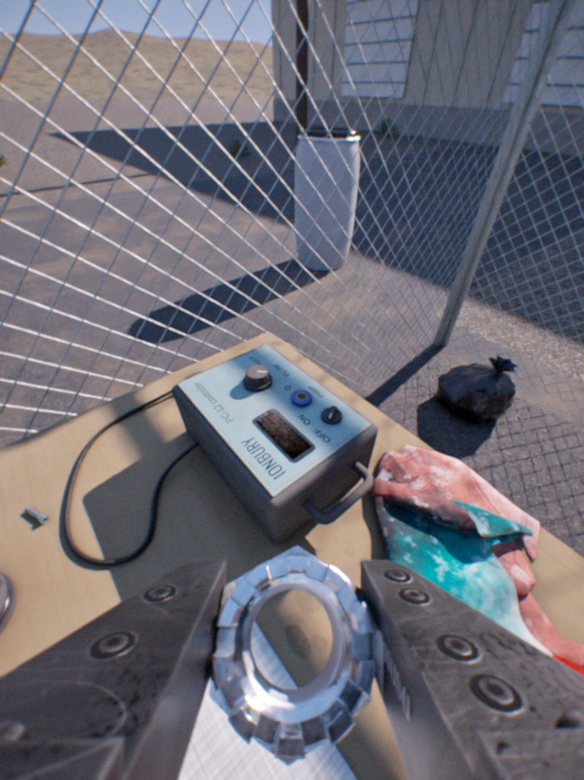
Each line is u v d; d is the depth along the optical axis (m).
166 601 0.084
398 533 0.382
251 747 0.262
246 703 0.083
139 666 0.061
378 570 0.105
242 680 0.088
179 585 0.093
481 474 1.338
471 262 1.654
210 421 0.389
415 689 0.063
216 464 0.424
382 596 0.089
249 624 0.098
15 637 0.312
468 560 0.366
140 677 0.059
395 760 0.258
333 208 2.439
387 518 0.400
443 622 0.078
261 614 0.332
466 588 0.334
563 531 1.166
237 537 0.389
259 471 0.339
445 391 1.554
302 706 0.087
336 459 0.358
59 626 0.320
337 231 2.567
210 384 0.437
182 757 0.065
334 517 0.343
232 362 0.472
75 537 0.385
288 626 0.325
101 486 0.435
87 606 0.333
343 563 0.370
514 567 0.359
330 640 0.317
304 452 0.358
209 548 0.379
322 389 0.434
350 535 0.393
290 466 0.344
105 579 0.352
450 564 0.362
